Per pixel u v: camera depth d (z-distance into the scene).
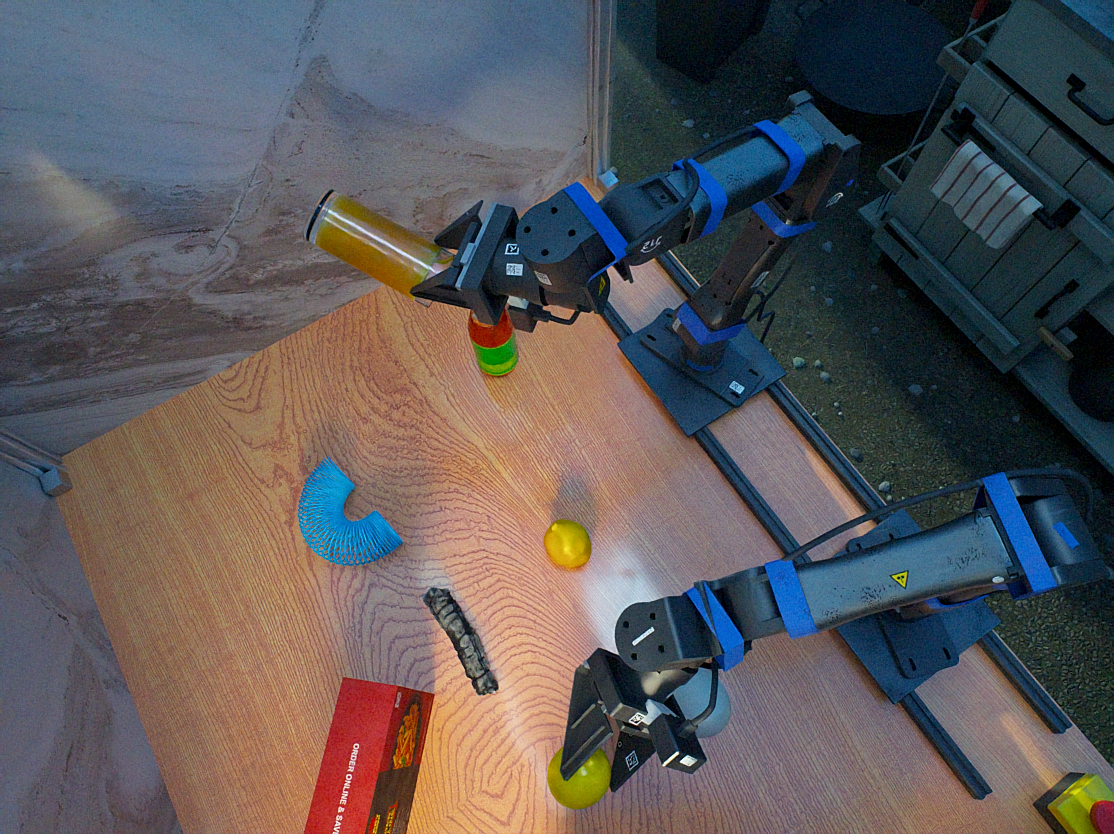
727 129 2.298
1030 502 0.639
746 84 2.367
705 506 1.087
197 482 1.122
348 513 1.097
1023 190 1.458
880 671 0.968
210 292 1.046
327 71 0.874
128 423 1.163
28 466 1.076
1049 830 0.917
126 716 0.968
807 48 2.152
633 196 0.698
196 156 0.867
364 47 0.876
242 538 1.086
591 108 1.172
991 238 1.559
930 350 1.986
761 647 1.009
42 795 0.751
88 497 1.117
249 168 0.920
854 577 0.645
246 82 0.829
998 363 1.836
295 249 1.071
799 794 0.939
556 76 1.089
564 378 1.173
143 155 0.829
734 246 0.926
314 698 0.998
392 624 1.033
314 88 0.882
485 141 1.114
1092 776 0.894
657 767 0.955
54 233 0.844
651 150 2.274
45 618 0.924
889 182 1.869
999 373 1.954
